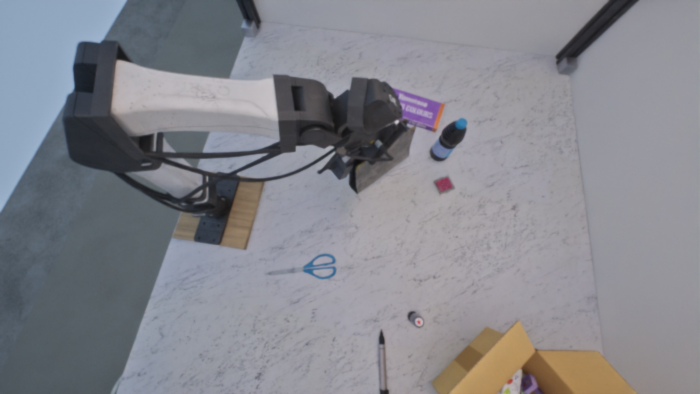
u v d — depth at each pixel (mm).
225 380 555
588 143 691
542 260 630
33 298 1395
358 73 801
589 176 673
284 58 819
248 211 652
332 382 554
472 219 661
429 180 694
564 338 578
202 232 626
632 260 538
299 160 712
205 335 582
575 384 398
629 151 578
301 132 317
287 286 613
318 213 667
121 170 311
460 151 720
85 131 233
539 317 592
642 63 577
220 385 552
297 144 358
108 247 1418
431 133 737
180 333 583
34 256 1463
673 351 449
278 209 670
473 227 655
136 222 1460
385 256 634
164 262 630
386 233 651
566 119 750
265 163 709
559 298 604
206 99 264
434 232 651
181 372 560
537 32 757
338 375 558
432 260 631
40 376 1232
